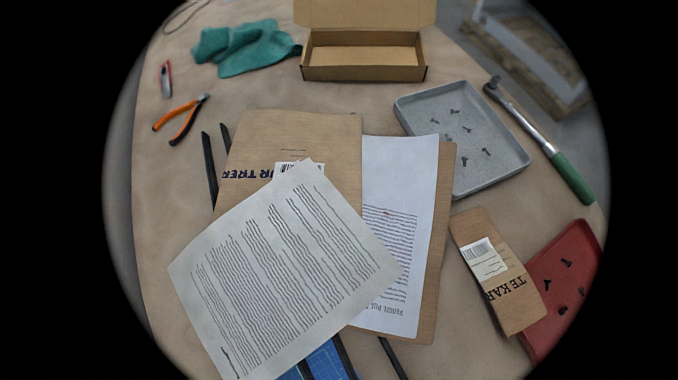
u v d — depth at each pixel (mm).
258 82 439
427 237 296
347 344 259
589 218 311
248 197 313
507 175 323
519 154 348
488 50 1724
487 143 365
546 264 284
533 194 331
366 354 254
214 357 249
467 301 275
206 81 449
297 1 419
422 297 270
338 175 332
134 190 348
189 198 340
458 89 413
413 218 308
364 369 247
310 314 251
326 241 283
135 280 293
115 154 346
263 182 323
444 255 299
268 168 332
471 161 351
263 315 255
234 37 436
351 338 262
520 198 329
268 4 574
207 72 461
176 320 267
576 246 291
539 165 351
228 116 405
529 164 326
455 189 333
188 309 272
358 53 463
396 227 303
